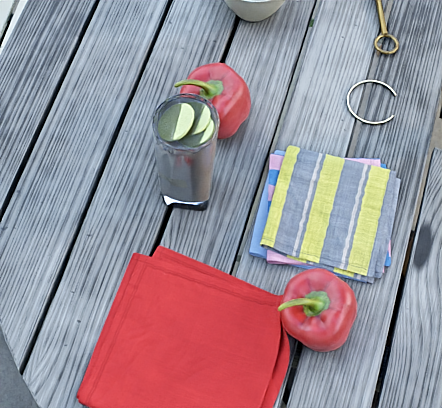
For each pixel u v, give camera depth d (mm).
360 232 1060
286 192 1078
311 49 1191
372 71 2053
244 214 1082
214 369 993
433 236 1073
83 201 1087
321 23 1211
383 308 1032
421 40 1201
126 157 1114
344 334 963
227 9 1218
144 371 990
